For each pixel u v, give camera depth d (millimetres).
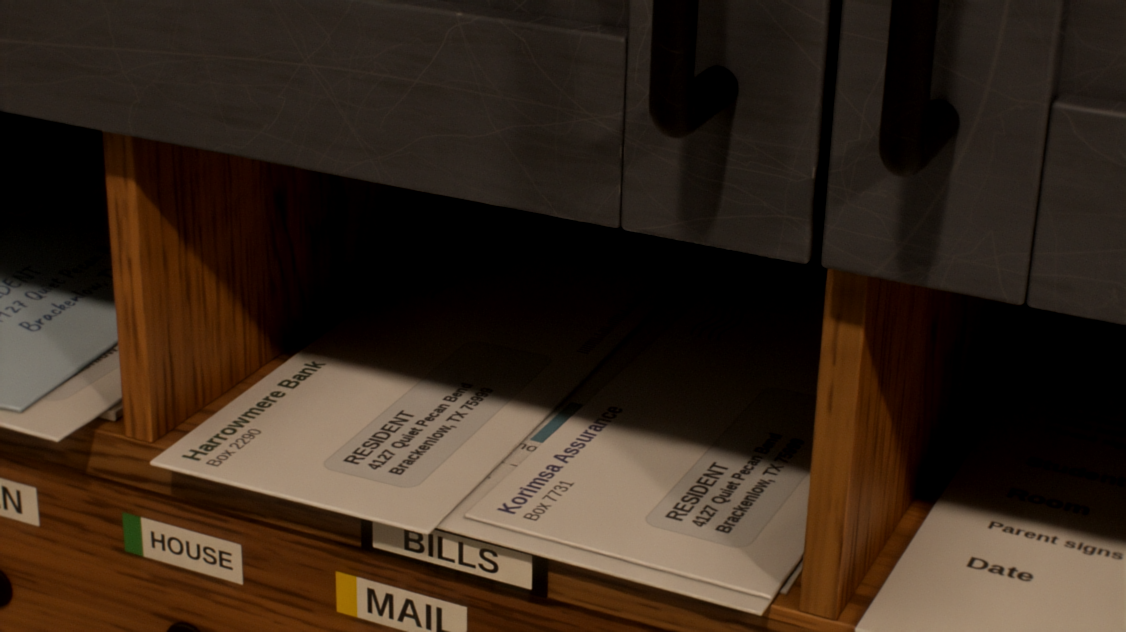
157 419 695
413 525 641
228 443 689
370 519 645
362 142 587
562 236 872
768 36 520
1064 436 706
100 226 855
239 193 715
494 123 565
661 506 655
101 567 734
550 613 652
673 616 626
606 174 555
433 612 673
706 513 651
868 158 520
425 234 855
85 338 753
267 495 681
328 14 575
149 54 608
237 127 604
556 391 730
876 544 631
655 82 495
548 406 719
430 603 672
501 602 659
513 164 567
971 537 641
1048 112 496
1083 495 668
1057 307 513
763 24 519
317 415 709
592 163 556
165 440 698
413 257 848
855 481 589
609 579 632
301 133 595
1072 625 595
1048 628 593
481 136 568
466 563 652
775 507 656
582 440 696
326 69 583
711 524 645
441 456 683
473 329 778
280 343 761
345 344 764
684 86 494
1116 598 609
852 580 610
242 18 589
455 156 574
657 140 545
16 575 755
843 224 530
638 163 550
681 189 547
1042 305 515
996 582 616
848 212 528
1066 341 779
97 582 738
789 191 533
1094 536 643
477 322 784
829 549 593
